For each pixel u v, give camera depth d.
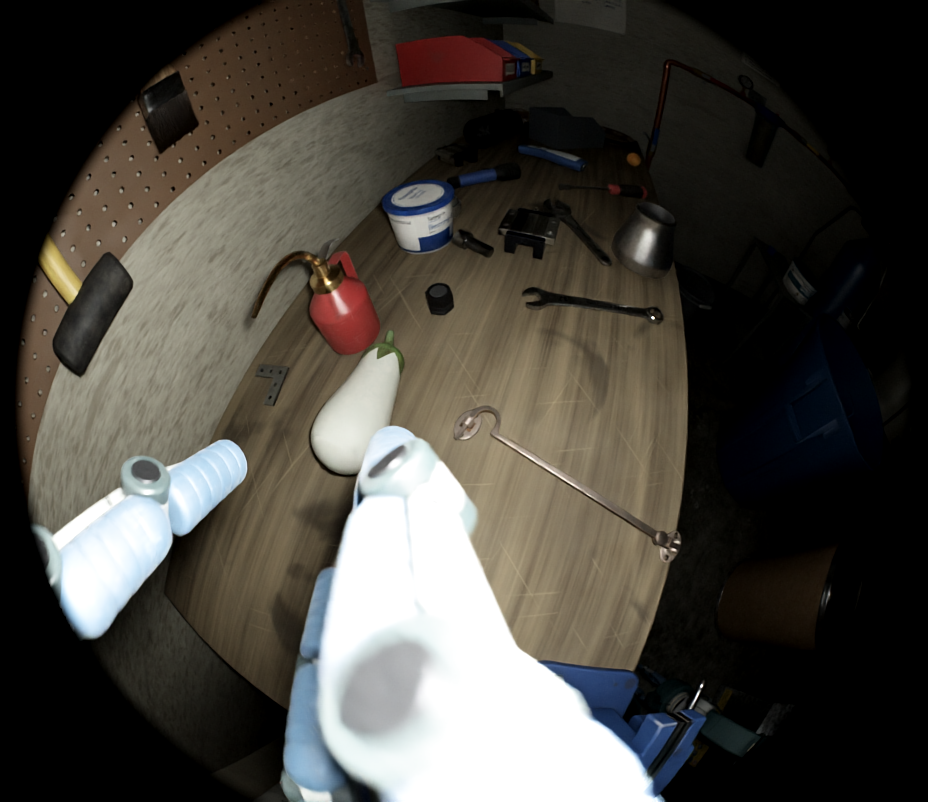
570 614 0.252
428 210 0.397
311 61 0.206
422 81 0.397
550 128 0.656
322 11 0.127
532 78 0.489
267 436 0.355
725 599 0.803
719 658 0.711
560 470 0.318
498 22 0.469
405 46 0.311
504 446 0.334
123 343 0.188
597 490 0.305
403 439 0.080
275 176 0.314
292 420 0.362
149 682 0.138
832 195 0.384
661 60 0.480
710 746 0.343
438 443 0.340
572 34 0.542
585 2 0.335
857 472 0.357
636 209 0.378
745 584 0.735
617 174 0.629
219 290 0.313
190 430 0.320
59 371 0.097
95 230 0.089
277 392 0.377
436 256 0.474
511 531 0.295
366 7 0.183
